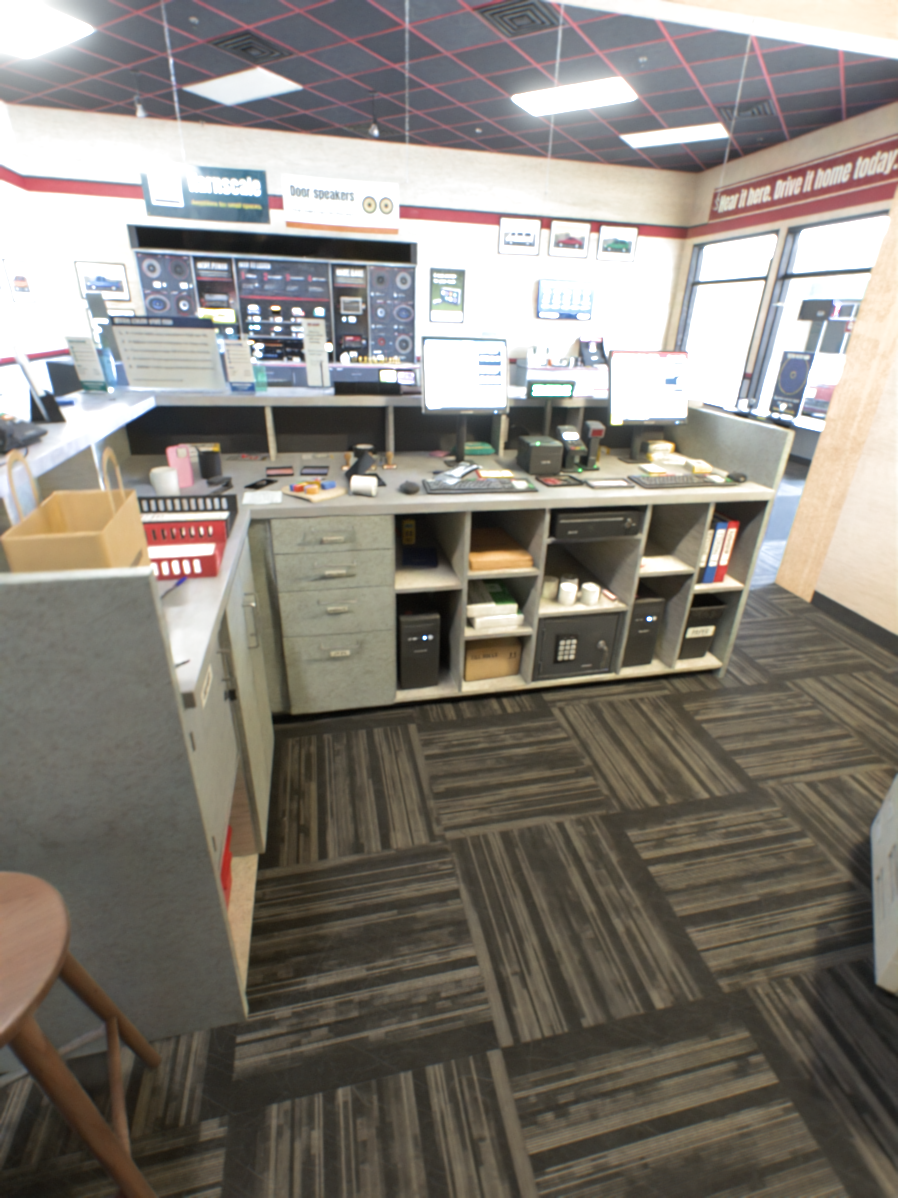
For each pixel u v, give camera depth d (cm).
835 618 342.5
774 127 674.0
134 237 736.5
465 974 149.6
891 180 597.4
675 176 882.3
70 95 653.1
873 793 213.4
